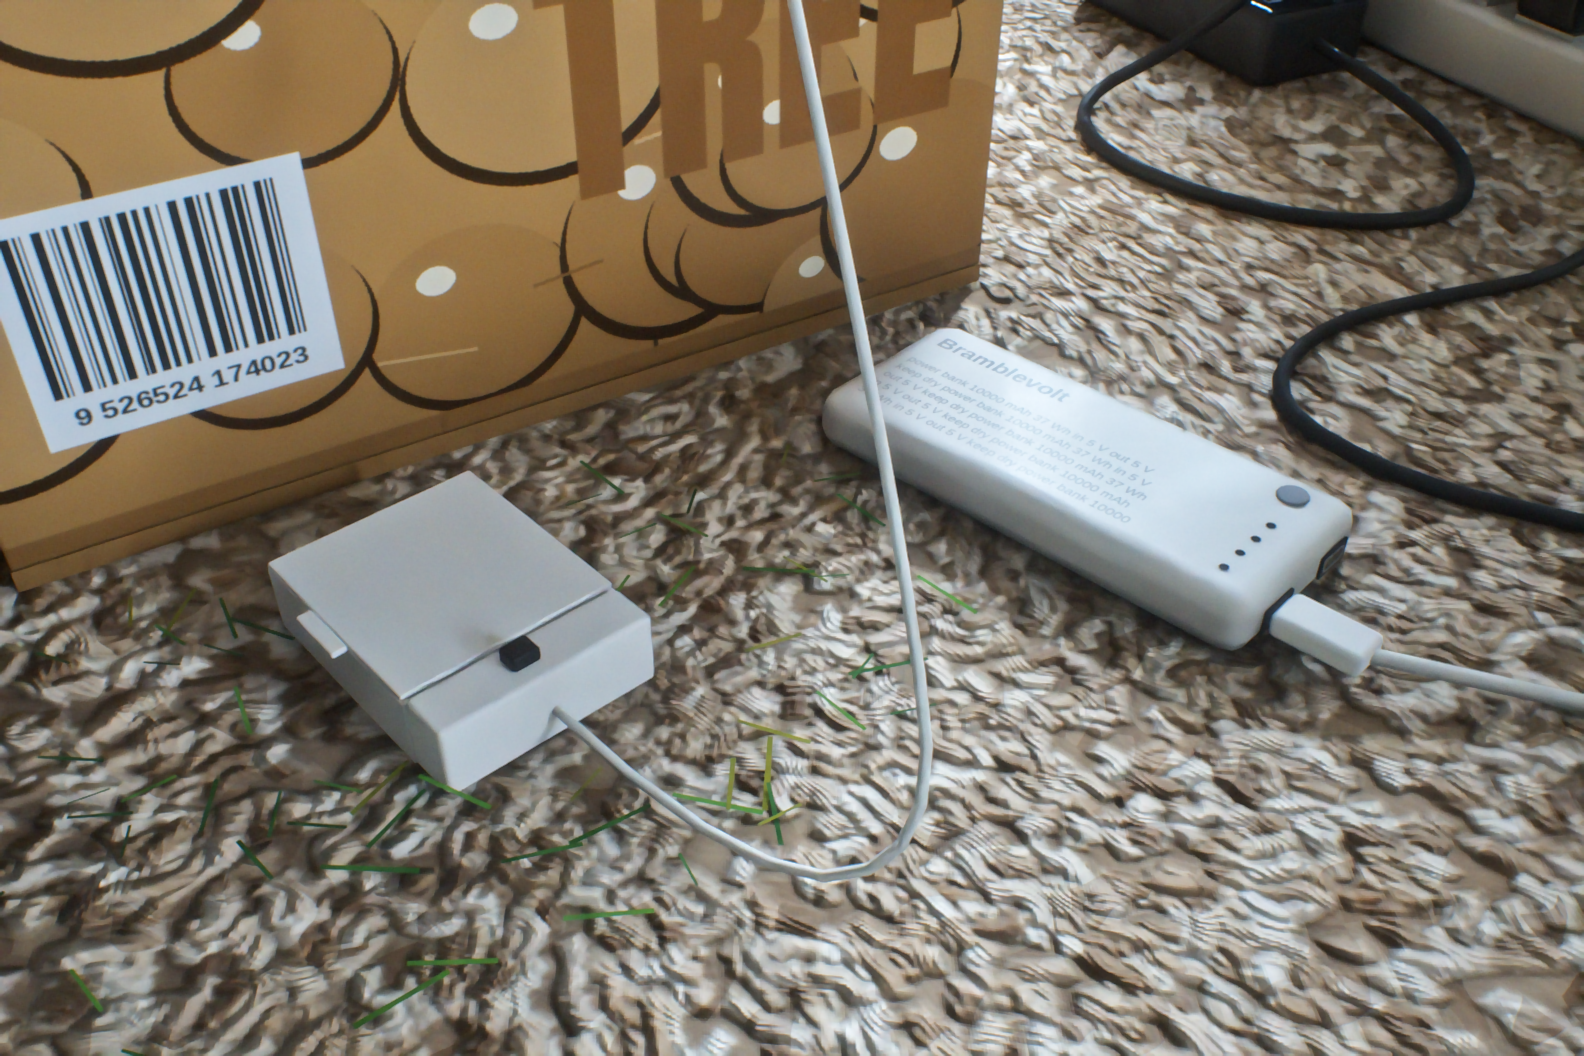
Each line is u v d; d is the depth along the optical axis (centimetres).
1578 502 37.2
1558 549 35.7
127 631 33.4
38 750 30.5
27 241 30.4
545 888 27.7
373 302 35.5
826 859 28.2
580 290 38.5
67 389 32.5
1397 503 37.2
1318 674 32.2
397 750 30.5
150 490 34.9
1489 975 26.1
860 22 38.7
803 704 31.5
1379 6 62.1
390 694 29.4
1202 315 44.7
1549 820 28.9
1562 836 28.6
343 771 30.0
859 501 37.3
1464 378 41.9
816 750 30.5
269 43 30.9
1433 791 29.5
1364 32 63.3
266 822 28.9
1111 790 29.6
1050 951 26.5
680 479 38.0
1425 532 36.2
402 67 32.7
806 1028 25.3
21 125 29.1
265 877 27.9
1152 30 63.8
